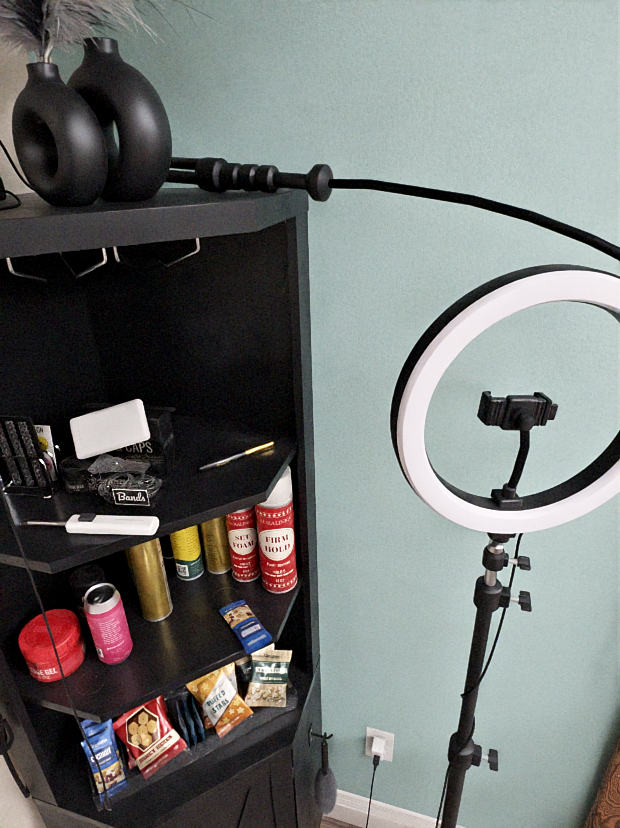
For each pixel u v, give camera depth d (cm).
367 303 85.5
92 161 53.4
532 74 66.4
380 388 91.5
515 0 63.7
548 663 108.0
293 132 77.3
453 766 81.6
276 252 81.1
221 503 75.1
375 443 96.6
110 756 95.4
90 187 55.0
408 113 72.1
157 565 89.7
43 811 97.3
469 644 111.9
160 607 93.2
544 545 96.0
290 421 94.1
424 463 54.5
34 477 79.1
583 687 108.2
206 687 103.8
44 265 84.9
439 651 115.3
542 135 68.9
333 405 95.6
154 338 94.5
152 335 94.3
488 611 66.2
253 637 89.3
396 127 73.2
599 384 80.7
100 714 78.9
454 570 104.4
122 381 100.9
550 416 59.5
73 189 54.5
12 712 82.7
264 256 81.9
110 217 52.0
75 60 81.6
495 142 70.7
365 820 151.1
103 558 107.8
